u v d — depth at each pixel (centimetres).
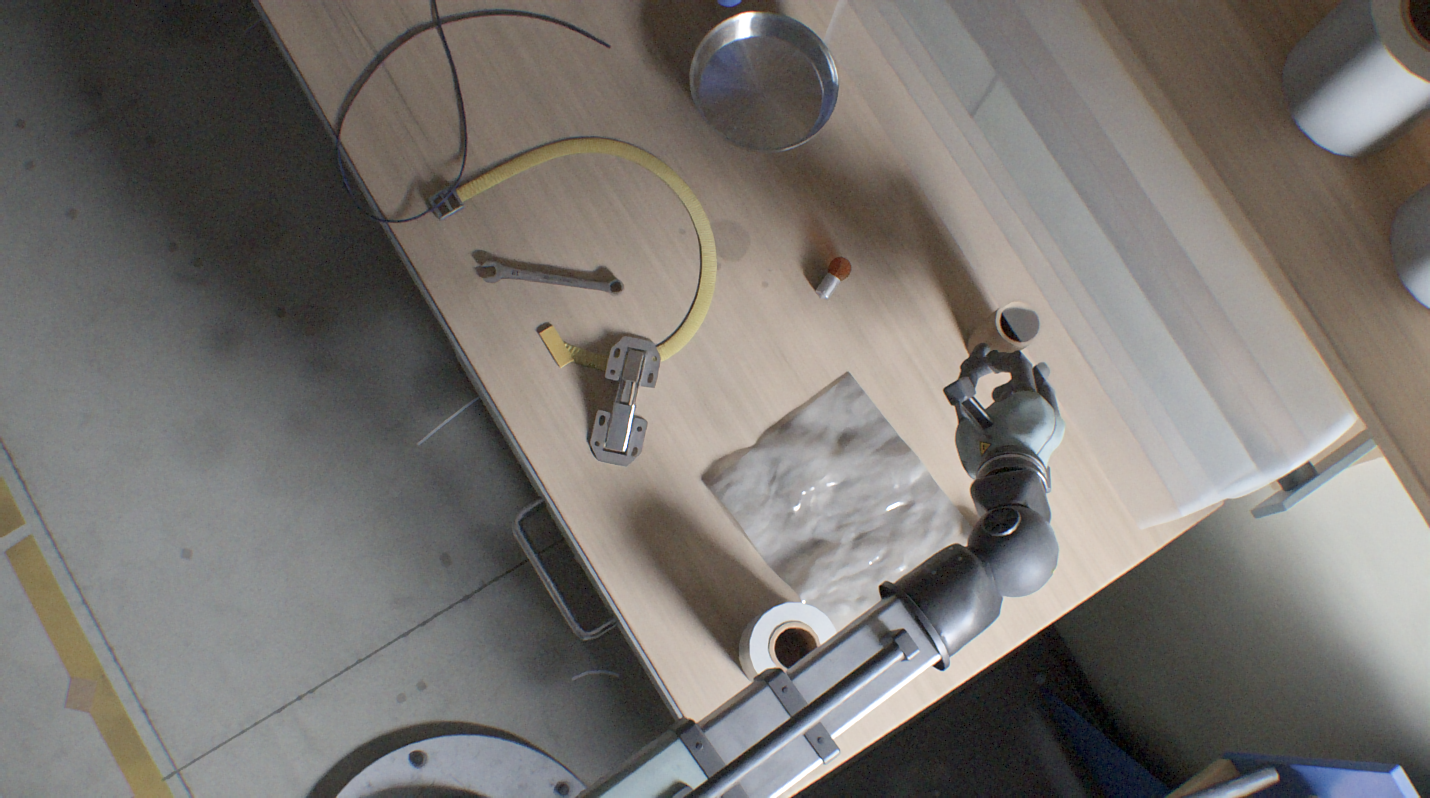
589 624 207.1
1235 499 135.9
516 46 138.2
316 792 198.3
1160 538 135.6
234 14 219.2
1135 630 178.4
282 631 202.1
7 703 195.7
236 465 205.9
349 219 214.9
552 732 203.6
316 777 198.7
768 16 137.4
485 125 136.3
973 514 134.1
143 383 206.7
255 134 215.8
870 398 135.2
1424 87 67.3
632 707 205.5
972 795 206.3
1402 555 114.1
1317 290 74.7
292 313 211.1
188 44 217.5
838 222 138.2
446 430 210.3
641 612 129.0
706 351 134.3
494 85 137.2
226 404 207.5
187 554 202.7
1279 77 76.9
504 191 135.2
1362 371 74.1
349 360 210.7
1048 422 116.2
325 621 203.1
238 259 211.8
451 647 204.3
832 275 135.3
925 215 139.4
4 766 194.0
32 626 198.2
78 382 205.6
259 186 214.3
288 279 212.1
